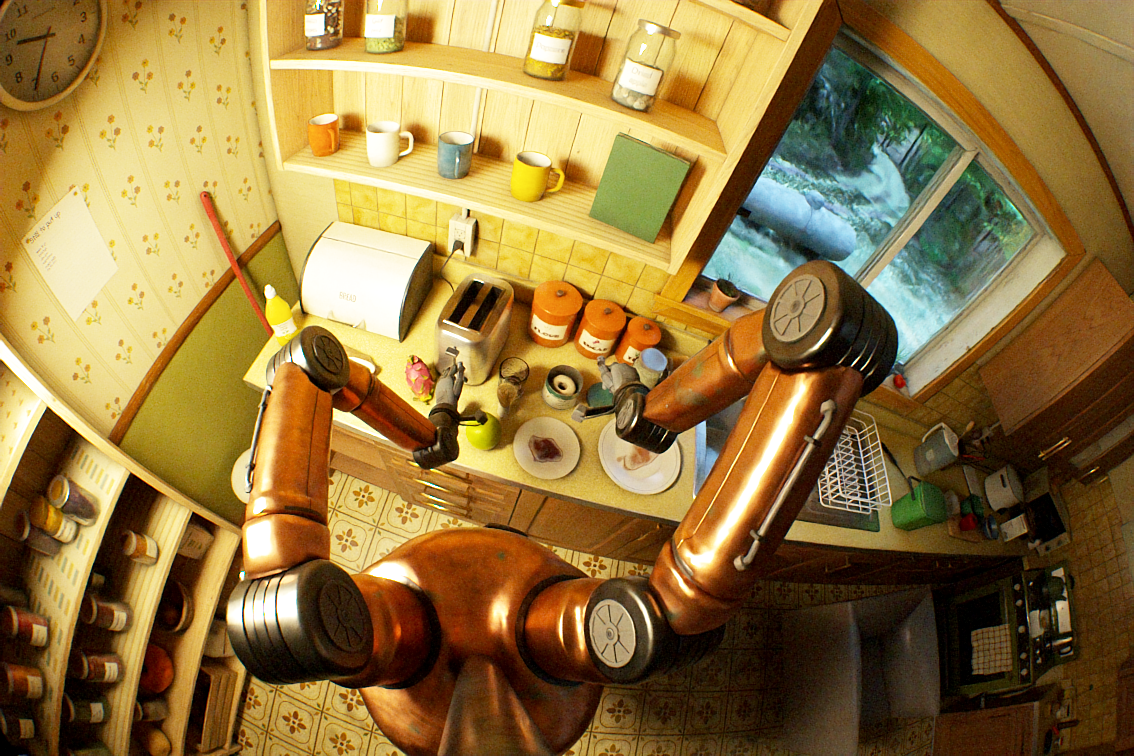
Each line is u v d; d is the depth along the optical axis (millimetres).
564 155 918
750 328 358
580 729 377
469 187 830
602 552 1612
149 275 640
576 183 955
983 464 1671
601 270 1208
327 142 754
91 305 451
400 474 1304
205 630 711
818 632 1264
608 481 1057
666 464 1124
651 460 1123
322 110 790
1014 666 1048
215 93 624
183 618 647
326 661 212
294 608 217
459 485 1226
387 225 1172
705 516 310
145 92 393
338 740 950
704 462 1171
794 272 303
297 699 989
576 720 381
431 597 413
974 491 1484
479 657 351
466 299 1077
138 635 427
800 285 289
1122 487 963
